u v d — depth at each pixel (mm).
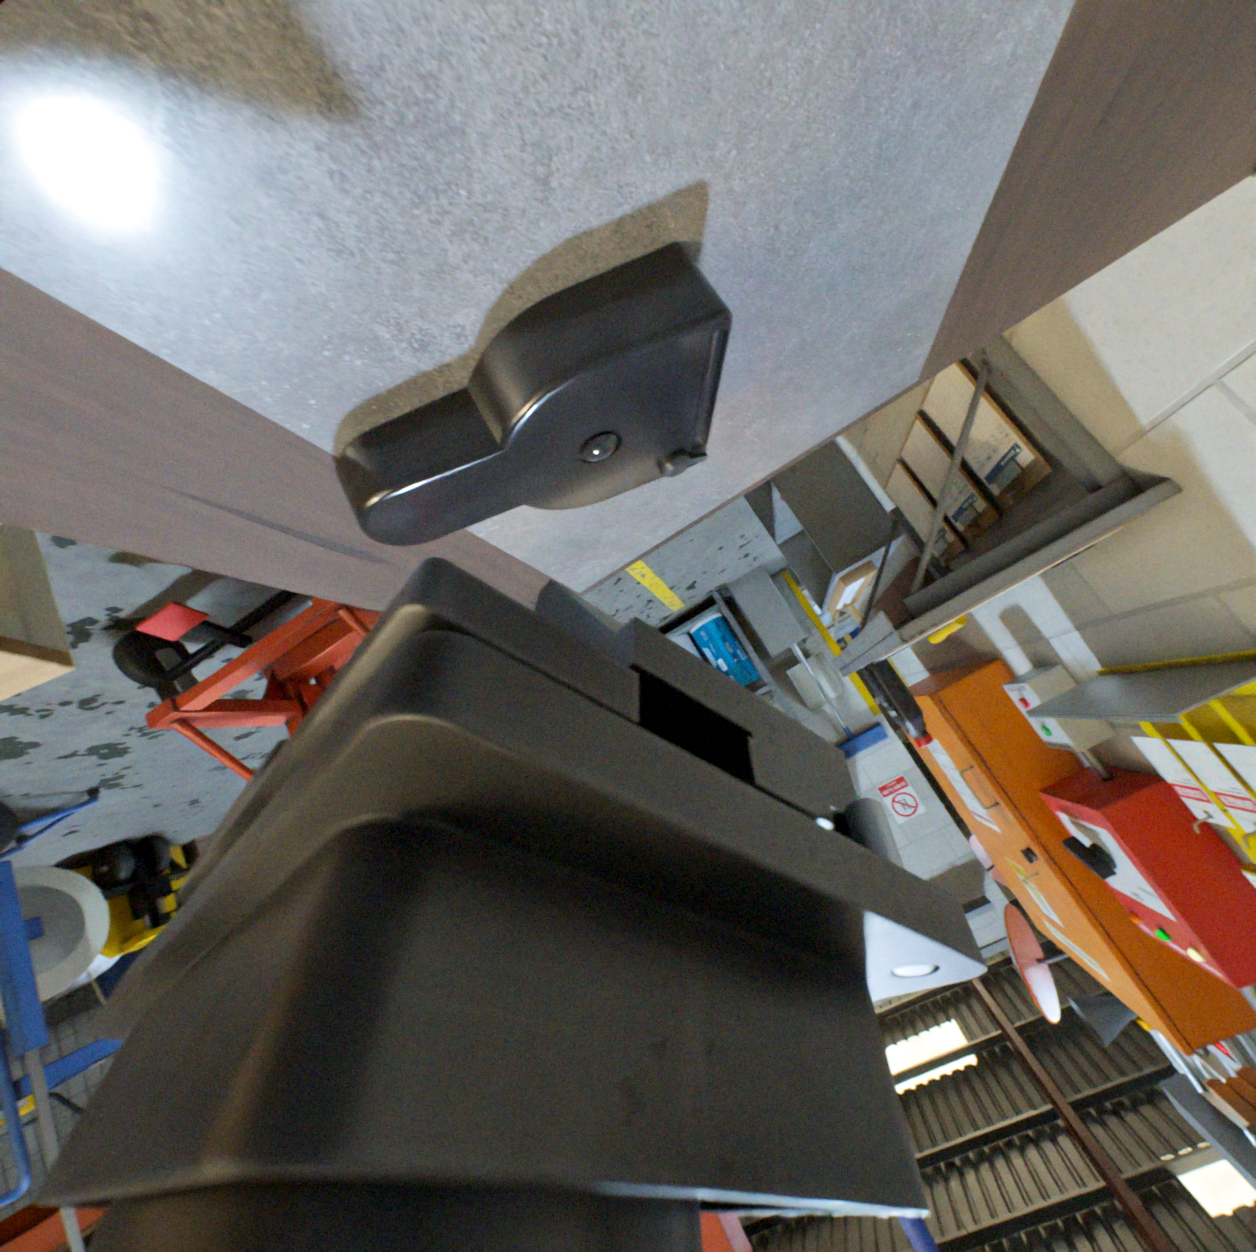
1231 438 560
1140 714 690
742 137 154
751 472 358
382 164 120
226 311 130
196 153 105
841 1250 6995
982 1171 7072
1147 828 995
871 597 1386
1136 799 1004
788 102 152
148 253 114
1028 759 1327
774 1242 7661
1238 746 731
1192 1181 5700
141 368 133
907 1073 8937
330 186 119
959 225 236
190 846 2951
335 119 110
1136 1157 6261
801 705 3911
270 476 179
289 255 126
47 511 154
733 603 4127
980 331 341
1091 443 709
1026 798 1318
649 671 65
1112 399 656
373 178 121
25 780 1677
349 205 123
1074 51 188
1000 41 169
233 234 118
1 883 1551
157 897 2432
